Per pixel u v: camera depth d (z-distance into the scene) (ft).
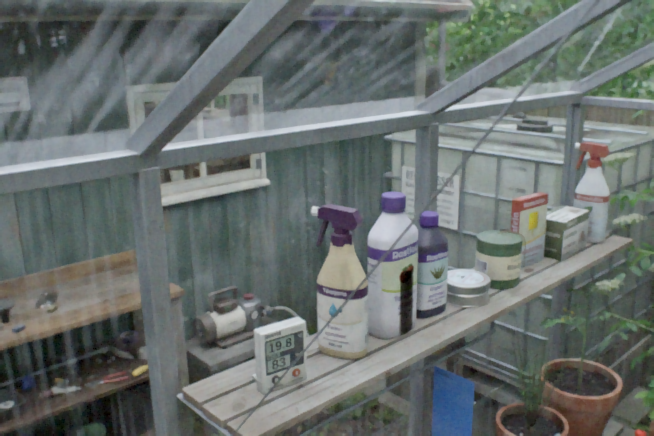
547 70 13.873
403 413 10.839
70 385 8.806
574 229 5.222
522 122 10.548
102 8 8.248
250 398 3.257
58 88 9.150
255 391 3.322
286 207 12.481
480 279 4.380
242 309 10.805
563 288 6.359
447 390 4.252
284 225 12.530
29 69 8.830
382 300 3.802
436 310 4.177
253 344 10.685
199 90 2.497
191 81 2.529
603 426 5.517
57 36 9.004
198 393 3.311
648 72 13.576
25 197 9.112
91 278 9.632
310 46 12.161
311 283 13.315
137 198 3.099
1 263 9.045
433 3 12.918
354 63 13.013
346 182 13.467
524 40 3.769
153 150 2.987
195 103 2.585
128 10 8.506
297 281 13.035
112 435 9.525
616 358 10.438
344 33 12.678
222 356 10.290
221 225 11.523
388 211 3.768
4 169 2.661
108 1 8.253
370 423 10.653
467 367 10.046
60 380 8.645
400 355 3.675
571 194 6.110
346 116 13.123
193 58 10.535
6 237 9.030
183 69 10.449
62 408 8.269
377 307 3.834
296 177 12.516
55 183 2.765
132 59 9.830
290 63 11.913
